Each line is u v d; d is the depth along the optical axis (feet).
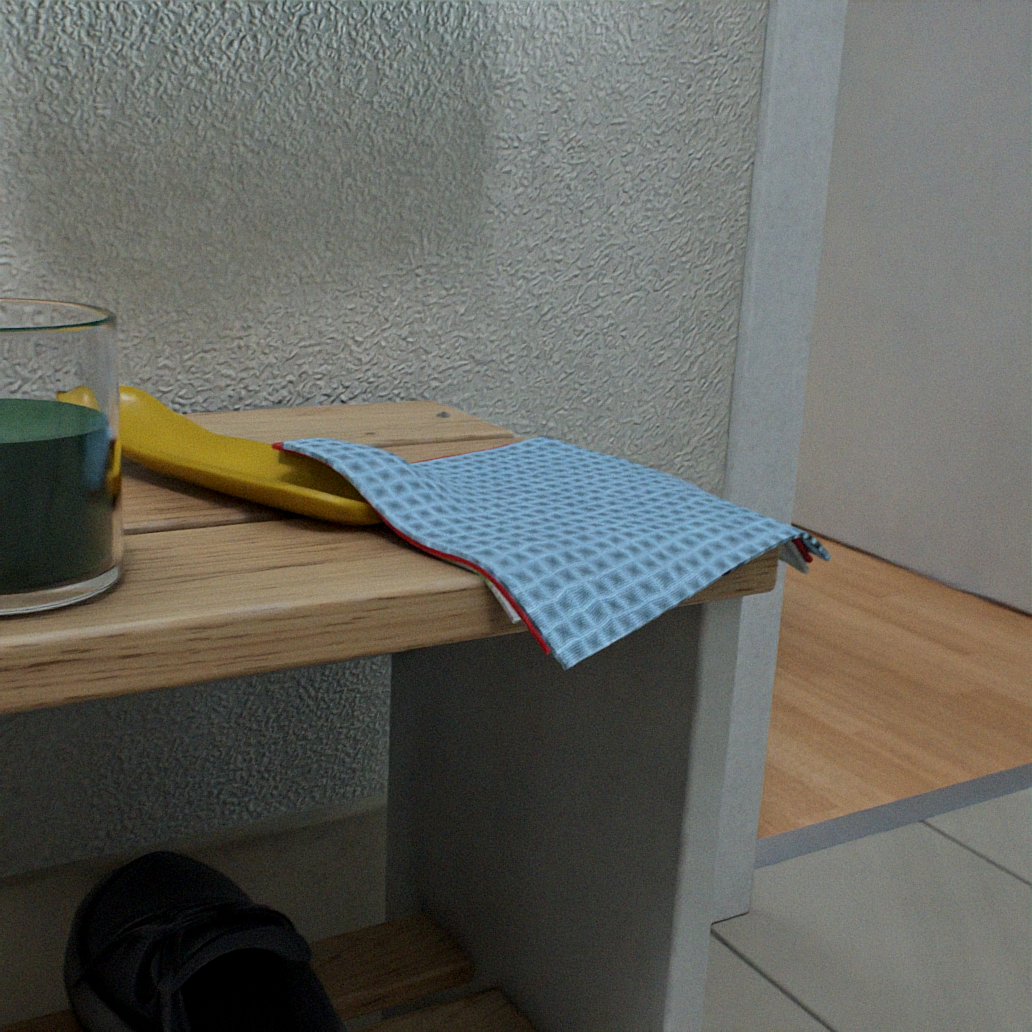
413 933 2.599
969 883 3.823
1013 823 4.190
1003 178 6.039
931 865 3.912
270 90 2.423
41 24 2.201
